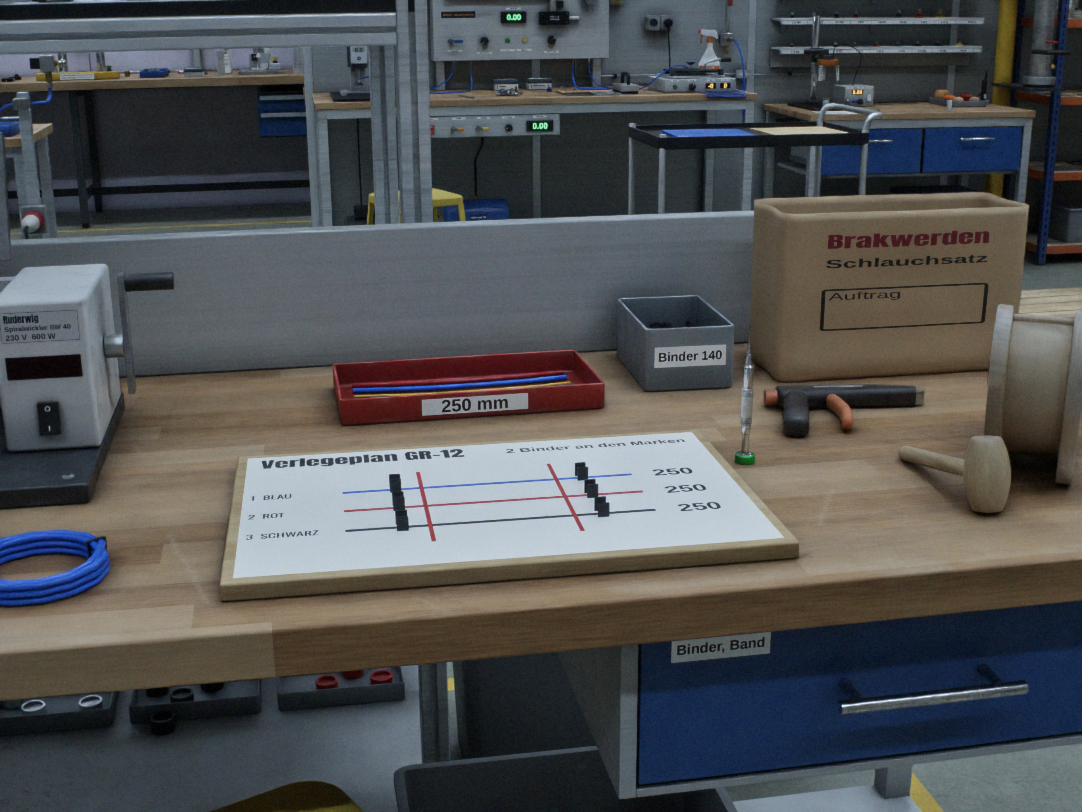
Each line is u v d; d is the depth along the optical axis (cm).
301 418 146.2
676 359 153.8
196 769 213.6
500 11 624.9
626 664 109.3
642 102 598.7
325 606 101.2
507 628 100.9
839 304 156.1
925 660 114.5
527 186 665.5
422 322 166.9
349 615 99.8
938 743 117.3
